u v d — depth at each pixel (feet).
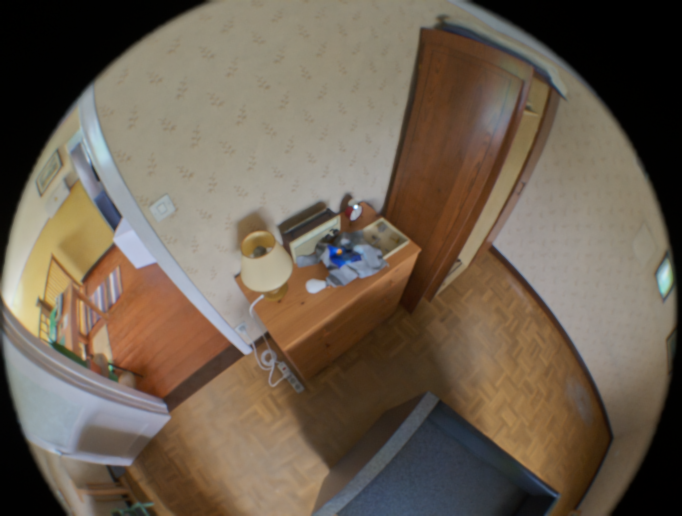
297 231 3.615
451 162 3.176
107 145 1.018
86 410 2.475
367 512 2.804
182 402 5.460
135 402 4.041
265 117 2.145
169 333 6.242
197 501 4.320
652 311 1.768
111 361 5.665
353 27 1.339
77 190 4.204
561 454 4.447
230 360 5.960
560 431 4.810
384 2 0.829
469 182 3.156
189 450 4.939
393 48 1.862
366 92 2.526
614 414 3.889
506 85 1.467
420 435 3.295
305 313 3.607
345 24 1.259
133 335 6.185
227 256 3.499
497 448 2.409
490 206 4.797
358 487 2.325
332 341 4.615
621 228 2.376
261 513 4.376
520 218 5.634
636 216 1.558
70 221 4.741
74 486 1.505
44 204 2.547
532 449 4.746
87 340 6.019
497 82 1.536
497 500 2.664
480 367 5.863
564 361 5.763
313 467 4.963
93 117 0.554
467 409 5.435
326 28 1.265
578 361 5.647
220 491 4.545
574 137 2.291
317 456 5.076
